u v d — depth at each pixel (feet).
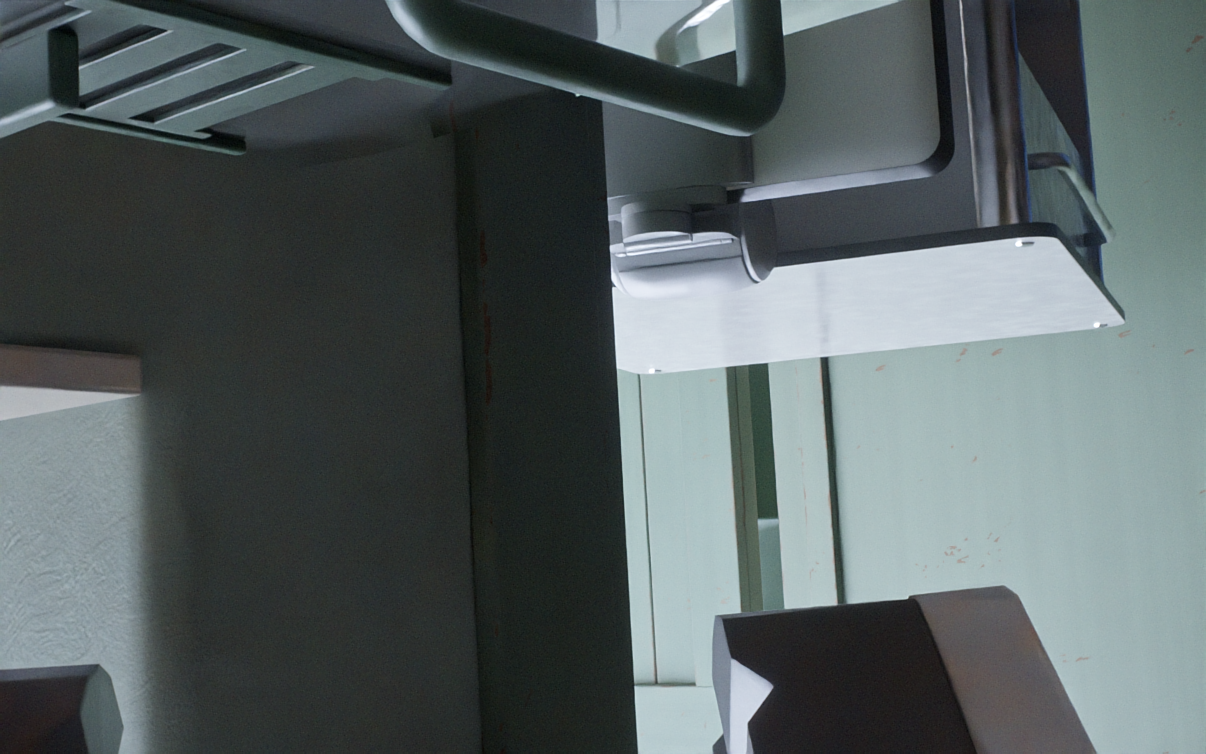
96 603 1.720
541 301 2.102
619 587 2.159
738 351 4.963
